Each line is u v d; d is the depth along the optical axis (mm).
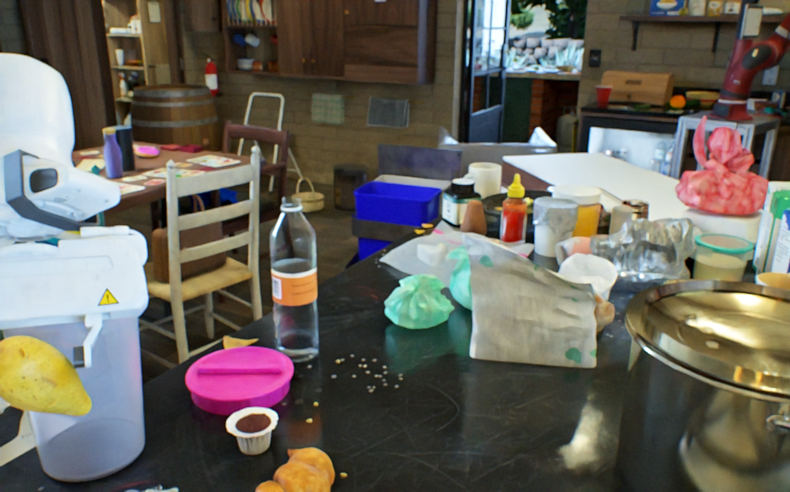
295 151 5997
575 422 877
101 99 5316
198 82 6340
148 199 2664
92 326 613
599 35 4469
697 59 4226
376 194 3761
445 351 1061
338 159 5792
